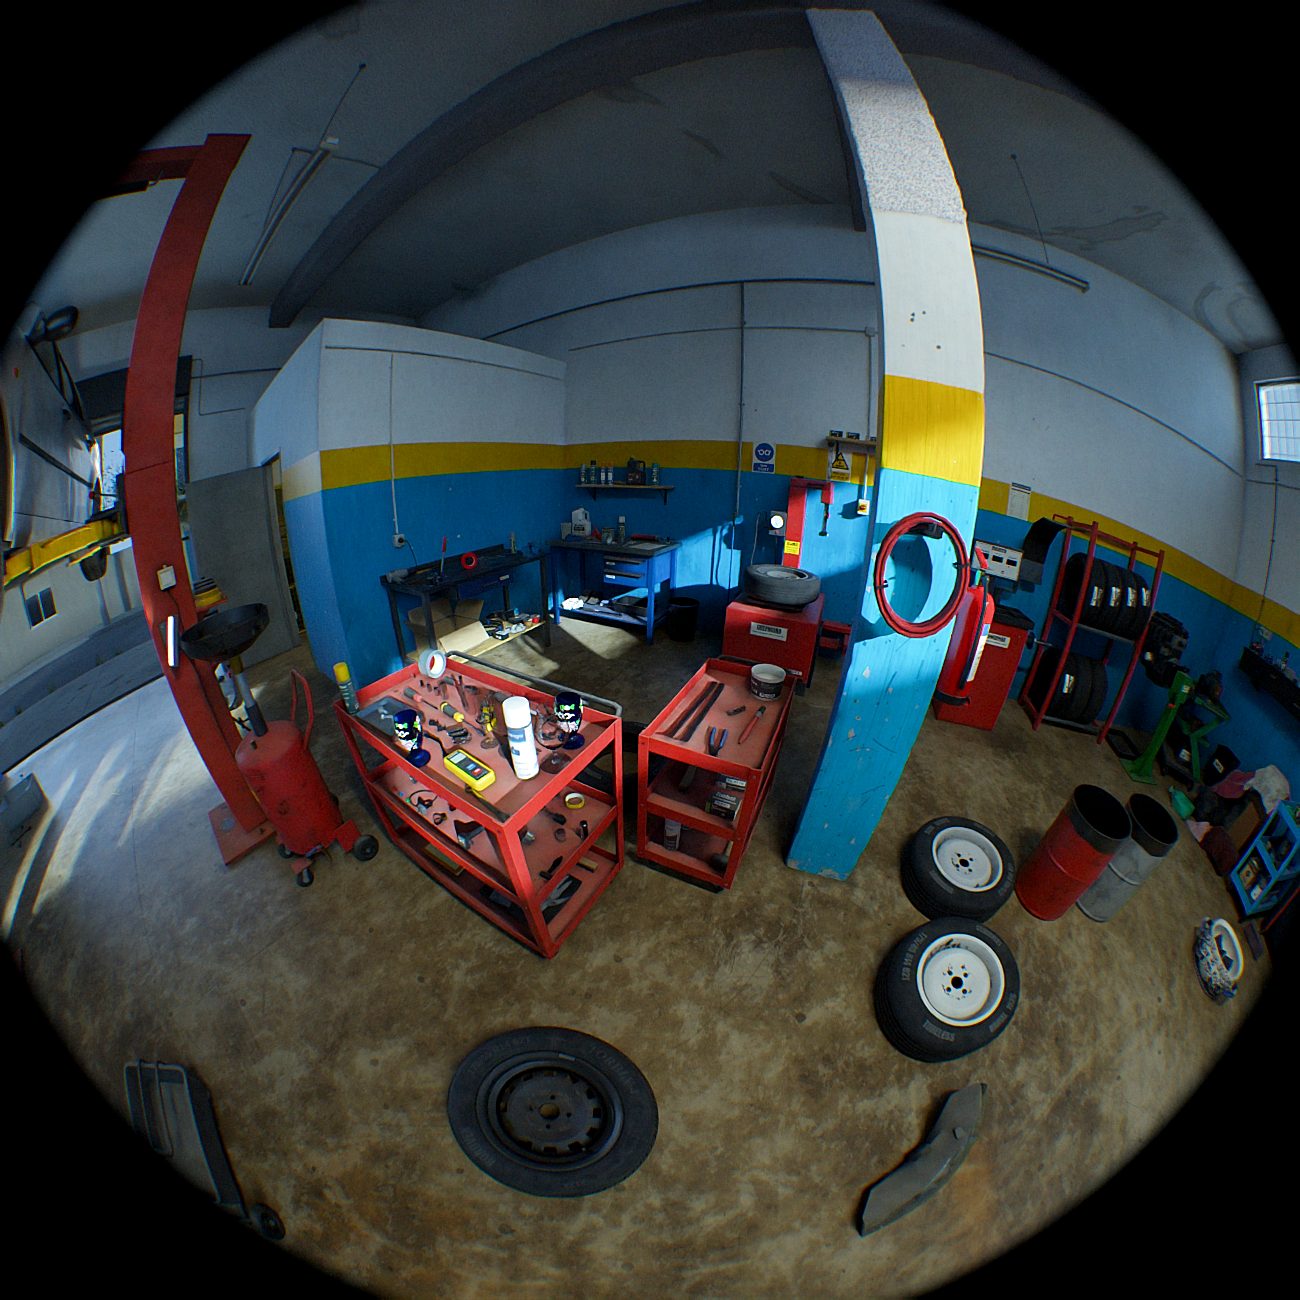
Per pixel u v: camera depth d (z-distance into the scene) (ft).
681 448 11.544
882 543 3.095
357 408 6.559
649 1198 1.140
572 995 3.367
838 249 6.914
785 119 3.165
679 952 3.953
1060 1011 1.709
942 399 2.524
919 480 2.913
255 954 2.558
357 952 3.261
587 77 1.940
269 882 3.682
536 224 8.295
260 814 4.558
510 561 10.115
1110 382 4.344
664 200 7.292
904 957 3.043
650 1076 2.491
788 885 4.804
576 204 7.383
